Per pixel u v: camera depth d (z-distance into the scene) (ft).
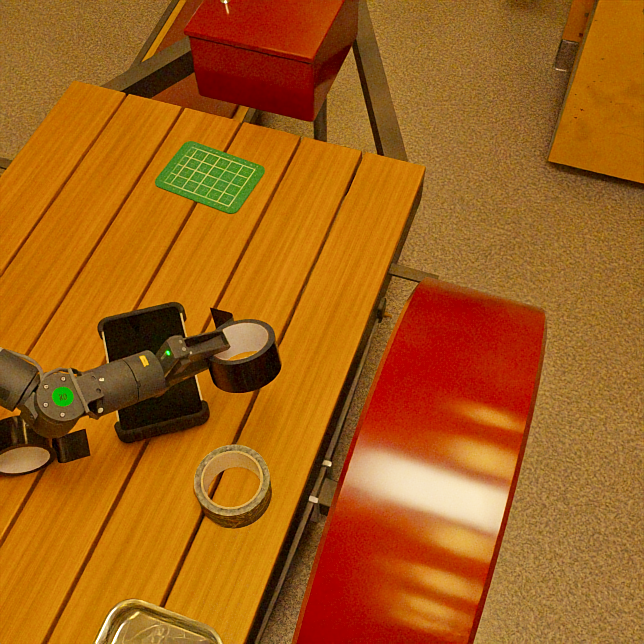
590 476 5.842
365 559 3.199
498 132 7.742
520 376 3.509
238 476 3.978
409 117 7.866
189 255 4.726
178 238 4.796
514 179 7.412
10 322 4.484
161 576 3.717
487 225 7.121
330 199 4.950
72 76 8.238
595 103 6.633
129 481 3.972
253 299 4.552
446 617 3.127
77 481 3.972
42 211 4.925
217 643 2.972
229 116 7.455
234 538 3.810
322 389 4.236
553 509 5.711
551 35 8.511
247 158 5.144
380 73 5.700
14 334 4.441
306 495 4.115
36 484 4.013
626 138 6.808
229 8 5.218
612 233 7.058
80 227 4.850
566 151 7.134
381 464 3.283
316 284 4.604
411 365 3.516
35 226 4.893
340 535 3.226
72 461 4.030
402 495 3.230
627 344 6.443
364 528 3.216
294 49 4.993
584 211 7.197
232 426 4.125
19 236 4.817
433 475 3.250
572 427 6.054
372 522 3.218
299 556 5.548
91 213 4.908
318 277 4.630
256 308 4.518
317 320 4.471
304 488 3.986
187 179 5.039
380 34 8.548
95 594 3.676
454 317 3.798
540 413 6.120
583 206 7.228
